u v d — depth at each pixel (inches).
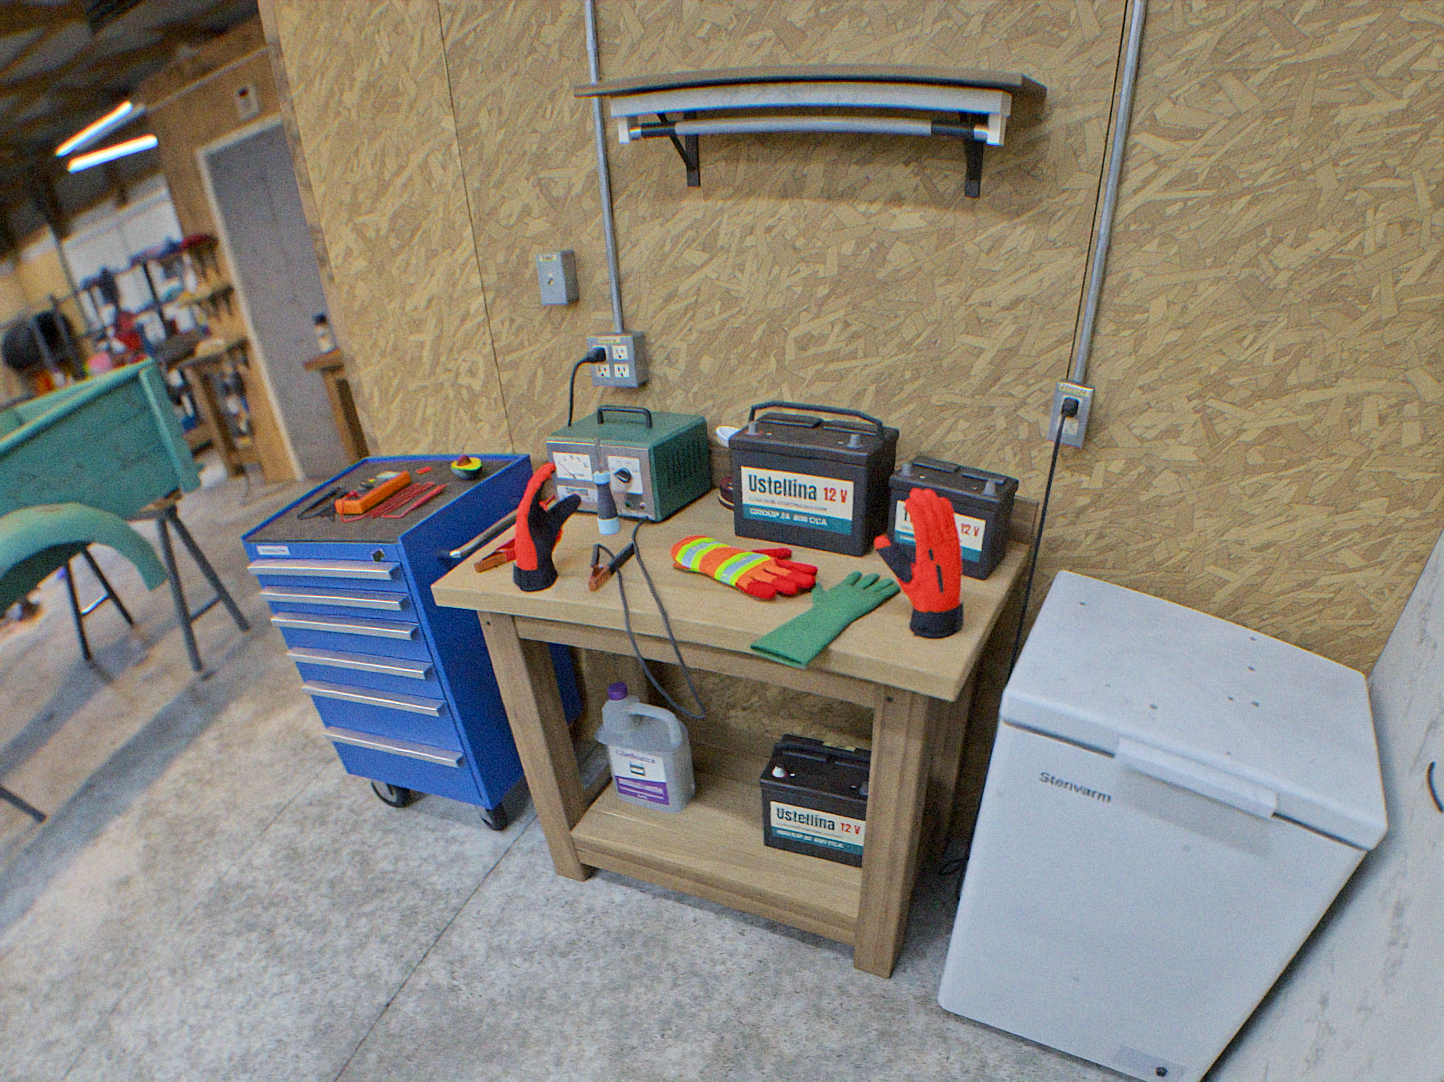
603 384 52.26
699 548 50.37
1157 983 57.91
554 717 64.80
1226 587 51.14
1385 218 26.14
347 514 56.13
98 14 39.75
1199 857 47.42
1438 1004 32.62
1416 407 34.52
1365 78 19.80
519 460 58.82
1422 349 31.42
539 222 42.40
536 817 85.27
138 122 145.58
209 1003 73.30
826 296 43.54
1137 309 37.55
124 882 82.58
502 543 54.75
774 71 26.51
